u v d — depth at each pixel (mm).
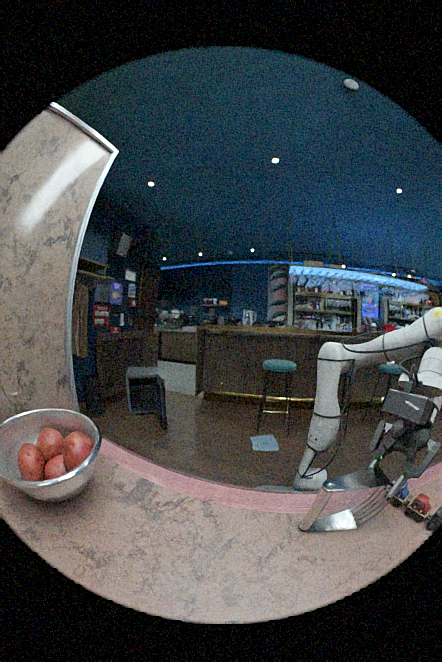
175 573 82
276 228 2557
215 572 93
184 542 148
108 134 633
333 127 558
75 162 255
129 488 246
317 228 2318
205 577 82
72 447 198
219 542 154
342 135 603
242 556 124
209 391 2342
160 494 251
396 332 280
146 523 171
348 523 141
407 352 249
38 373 309
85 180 332
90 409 1568
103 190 1405
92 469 196
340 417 418
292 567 88
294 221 2260
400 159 484
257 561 112
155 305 2957
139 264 2526
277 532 168
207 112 630
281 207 1966
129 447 1248
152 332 2994
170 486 279
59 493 112
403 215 1209
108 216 1714
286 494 261
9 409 195
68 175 260
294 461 1194
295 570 81
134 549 109
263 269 4810
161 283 5652
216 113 644
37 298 301
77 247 390
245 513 220
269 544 144
